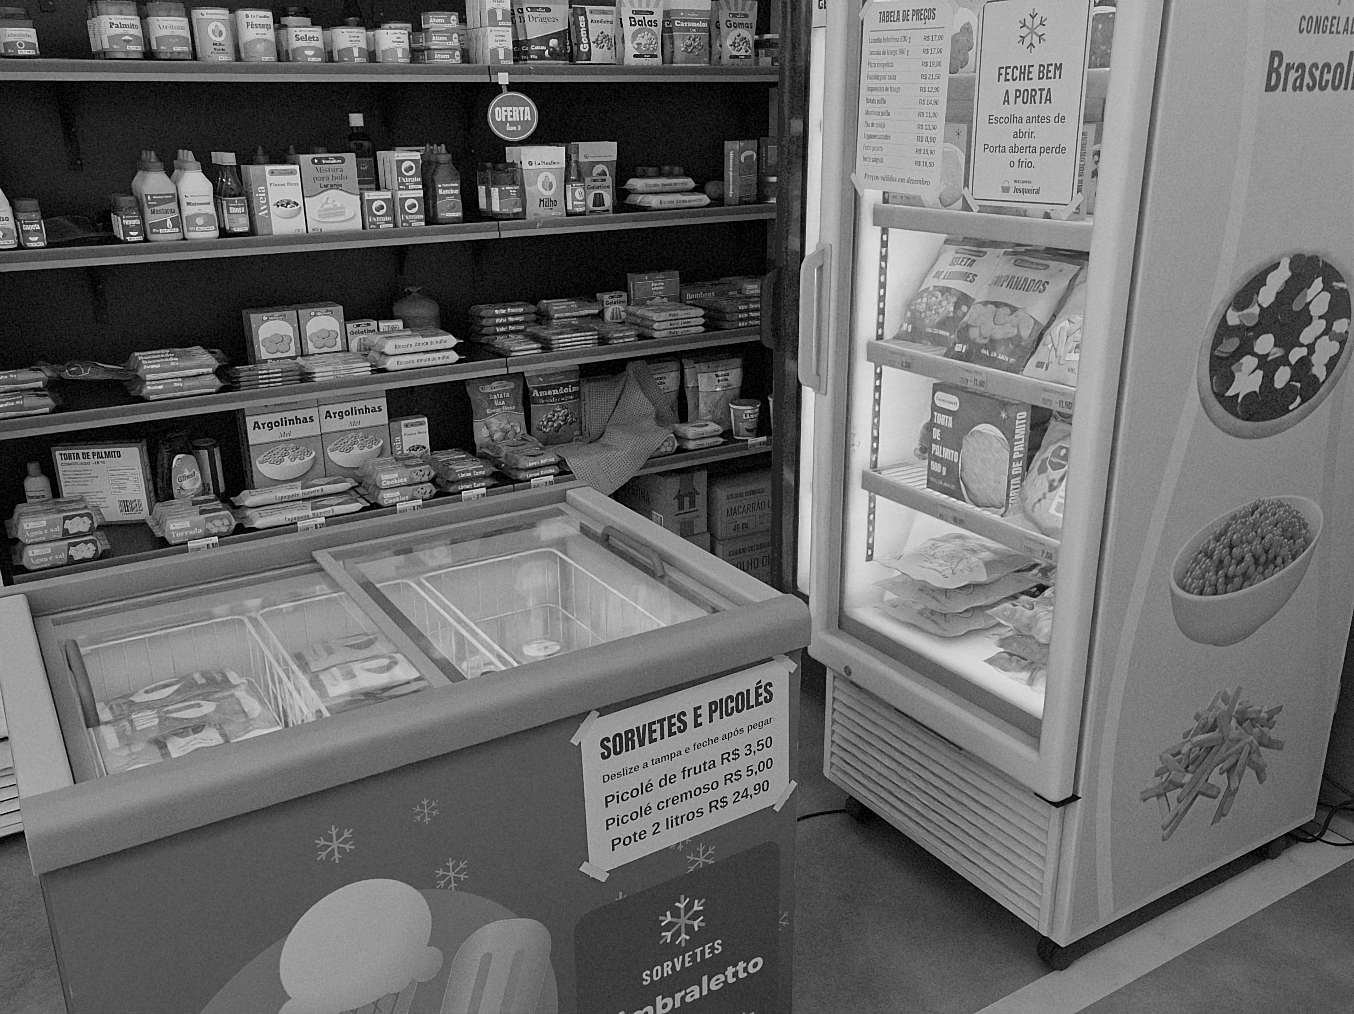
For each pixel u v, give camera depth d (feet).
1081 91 5.416
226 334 10.065
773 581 9.938
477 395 10.899
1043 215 6.129
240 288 10.024
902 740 7.580
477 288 11.114
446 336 9.645
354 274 10.490
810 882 7.827
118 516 9.439
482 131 10.744
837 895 7.697
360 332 9.920
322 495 9.772
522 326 10.677
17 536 8.384
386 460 9.972
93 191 9.266
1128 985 6.906
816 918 7.485
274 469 9.991
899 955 7.157
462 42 9.939
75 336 9.474
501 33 9.199
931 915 7.503
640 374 11.572
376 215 9.073
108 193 9.323
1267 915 7.485
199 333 9.951
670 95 11.630
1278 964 7.068
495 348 10.239
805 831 8.370
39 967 7.163
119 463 9.305
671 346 10.739
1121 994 6.838
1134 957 7.126
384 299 10.692
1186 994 6.836
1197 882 7.799
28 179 9.022
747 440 11.595
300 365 9.187
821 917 7.493
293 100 9.842
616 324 10.814
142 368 8.524
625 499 12.218
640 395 11.436
